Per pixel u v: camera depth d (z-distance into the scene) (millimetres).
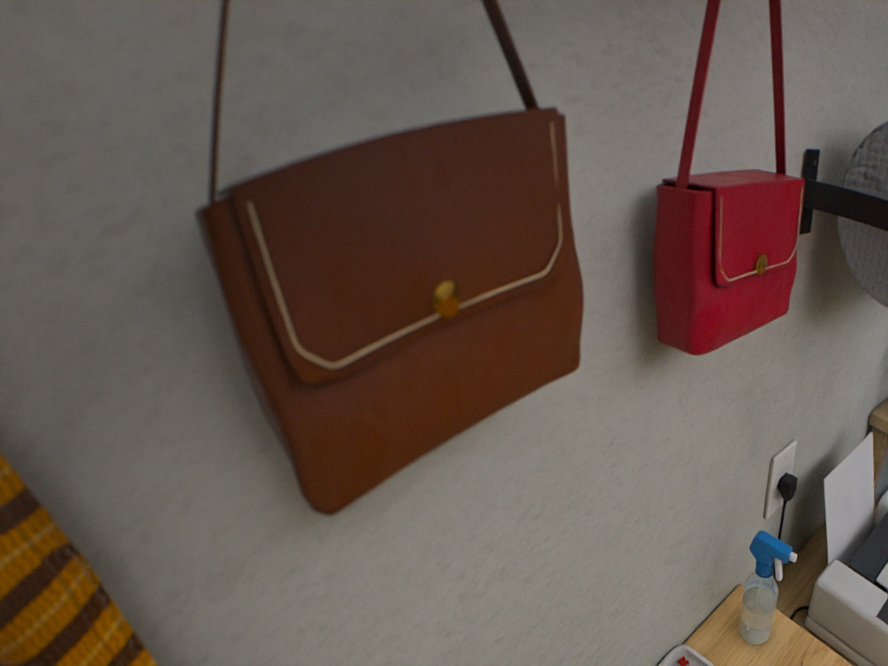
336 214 159
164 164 127
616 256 390
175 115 120
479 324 250
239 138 147
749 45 349
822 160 528
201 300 173
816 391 858
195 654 250
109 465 165
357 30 159
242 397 216
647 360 492
